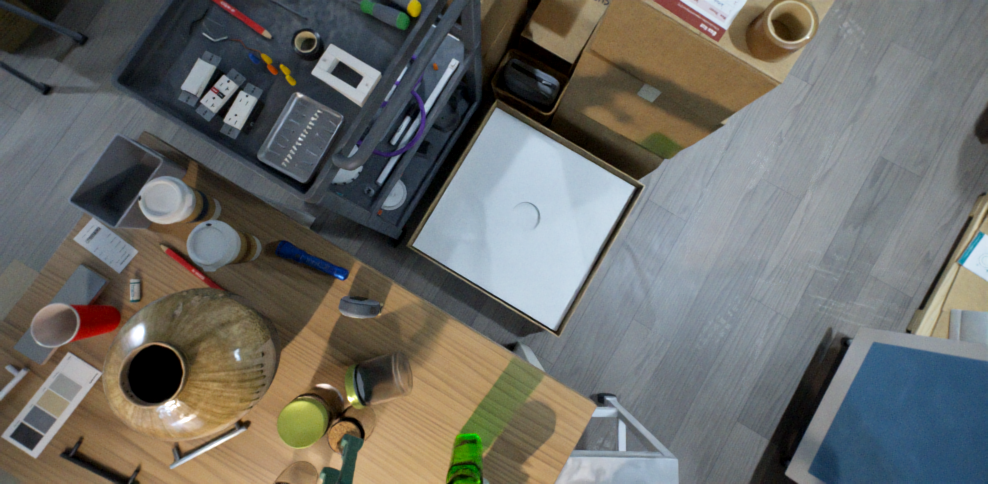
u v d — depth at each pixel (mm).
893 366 1280
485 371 829
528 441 817
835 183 1624
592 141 1473
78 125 1644
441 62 1146
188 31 786
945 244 1603
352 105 774
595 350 1568
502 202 1460
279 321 838
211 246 731
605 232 1451
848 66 1666
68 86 1658
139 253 850
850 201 1618
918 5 1686
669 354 1567
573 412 822
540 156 1475
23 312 840
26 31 1660
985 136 1623
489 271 1439
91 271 838
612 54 994
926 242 1604
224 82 745
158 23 767
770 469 1530
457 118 1491
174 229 854
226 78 746
